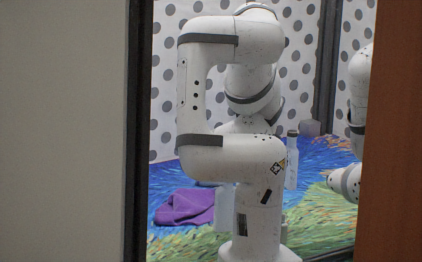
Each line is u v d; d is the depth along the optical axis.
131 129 1.529
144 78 1.518
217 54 1.814
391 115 1.053
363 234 1.112
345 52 2.706
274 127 2.053
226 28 1.810
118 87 1.513
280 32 1.825
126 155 1.537
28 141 1.770
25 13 1.710
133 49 1.493
